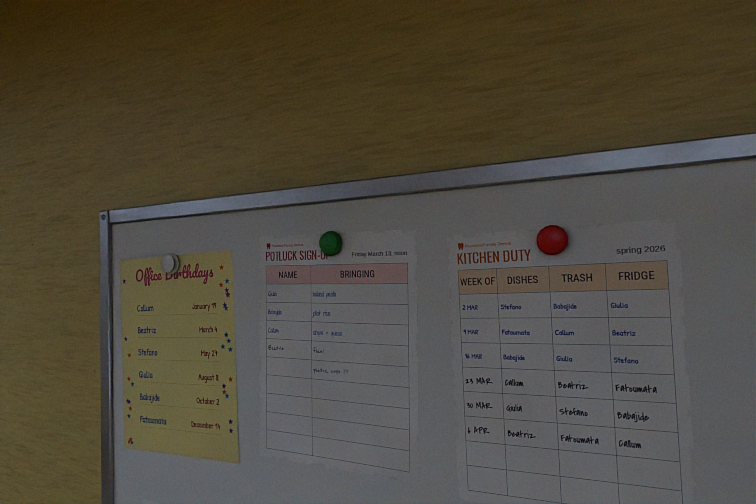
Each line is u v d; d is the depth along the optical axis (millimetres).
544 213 500
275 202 631
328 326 600
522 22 528
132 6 779
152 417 720
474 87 548
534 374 500
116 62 791
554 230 486
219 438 666
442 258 543
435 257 547
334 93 622
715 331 437
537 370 499
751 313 427
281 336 629
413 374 554
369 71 602
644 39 479
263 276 643
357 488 580
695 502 440
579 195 486
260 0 674
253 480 643
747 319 428
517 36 529
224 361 667
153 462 718
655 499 453
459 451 530
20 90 896
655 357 456
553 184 497
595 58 497
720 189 438
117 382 753
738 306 431
